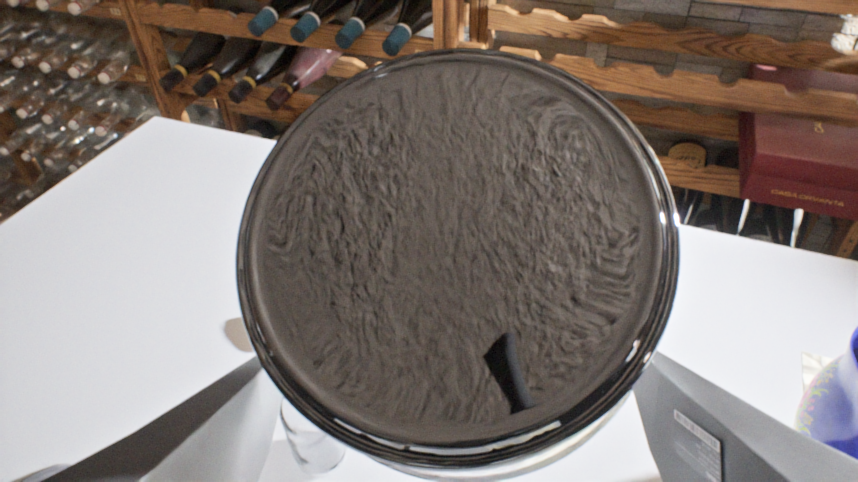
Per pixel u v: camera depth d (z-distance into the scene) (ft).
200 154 2.429
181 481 0.282
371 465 1.375
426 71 0.393
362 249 0.353
